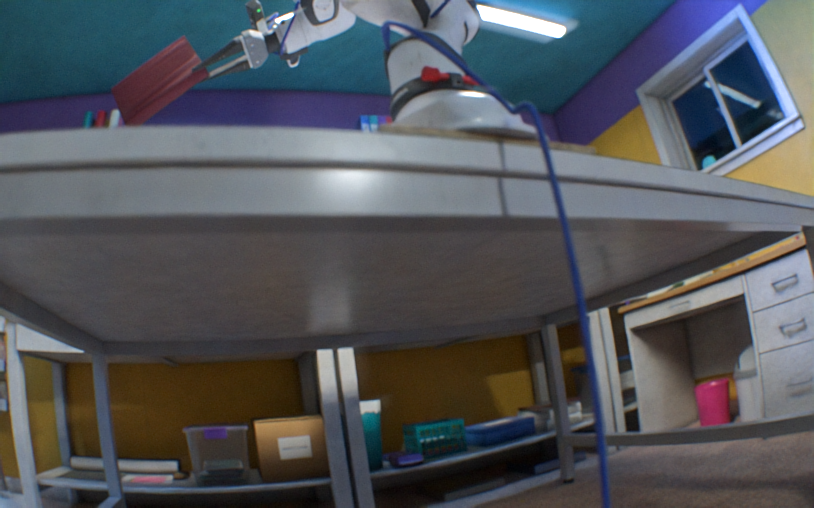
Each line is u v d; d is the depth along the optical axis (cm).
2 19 152.2
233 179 37.6
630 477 155.7
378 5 65.1
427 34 63.0
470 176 46.3
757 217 69.0
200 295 81.8
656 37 242.9
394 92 63.6
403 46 63.8
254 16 97.1
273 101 275.9
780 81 164.8
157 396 202.9
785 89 162.7
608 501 33.1
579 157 51.8
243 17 213.0
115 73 226.2
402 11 66.9
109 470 116.7
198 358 187.2
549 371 190.2
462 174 46.0
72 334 98.0
